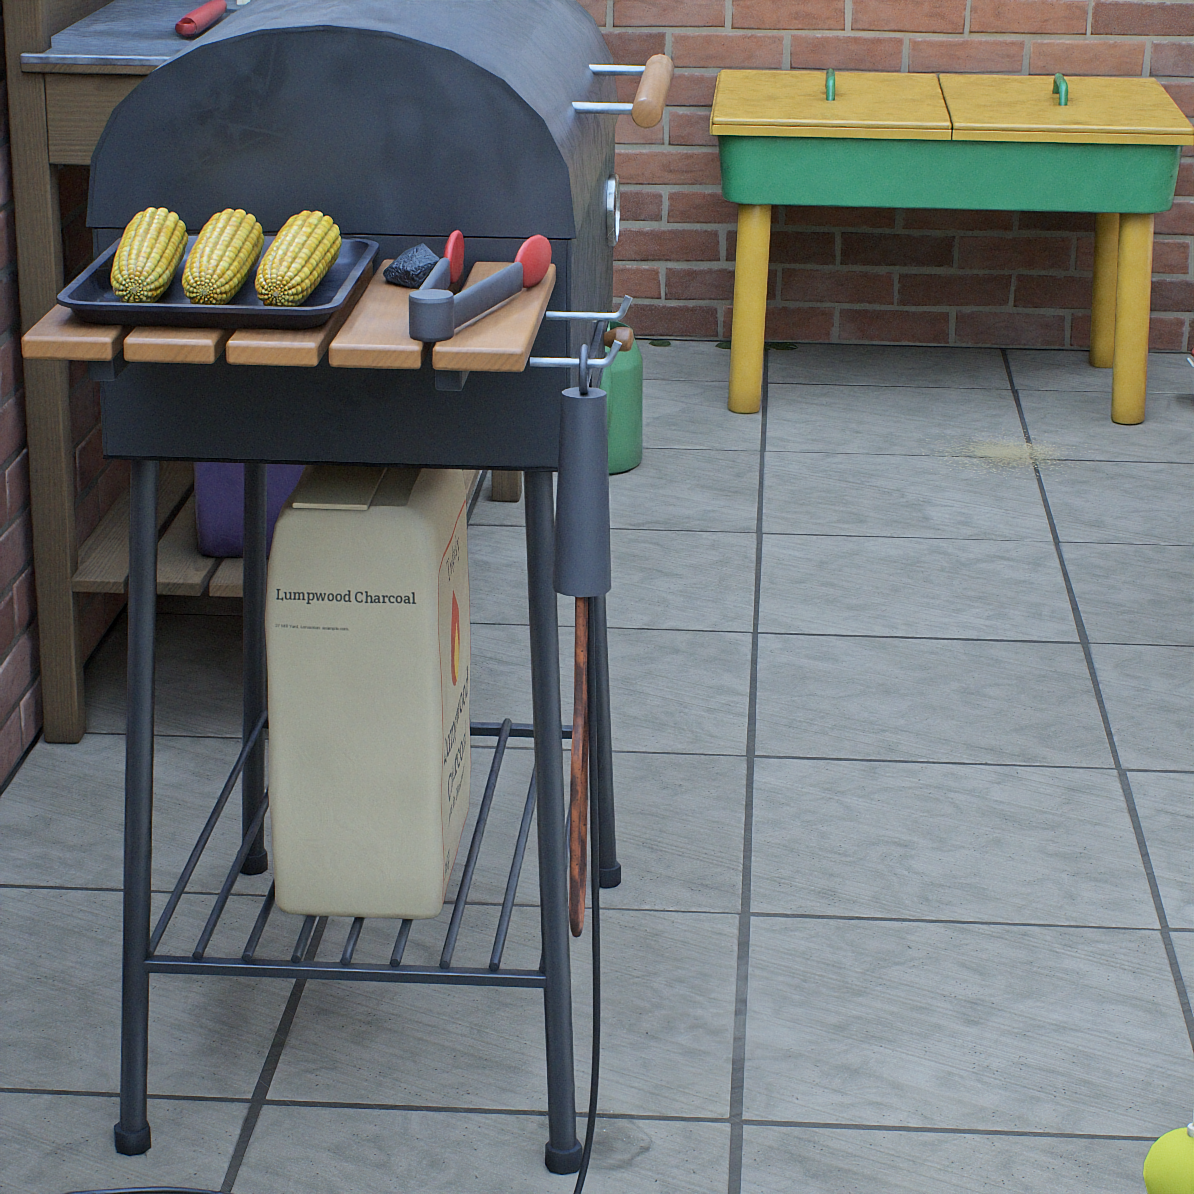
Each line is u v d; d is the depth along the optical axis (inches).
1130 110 196.25
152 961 101.91
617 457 185.43
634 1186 102.14
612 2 212.49
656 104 97.78
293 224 88.61
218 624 157.85
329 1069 110.15
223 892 106.64
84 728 142.00
